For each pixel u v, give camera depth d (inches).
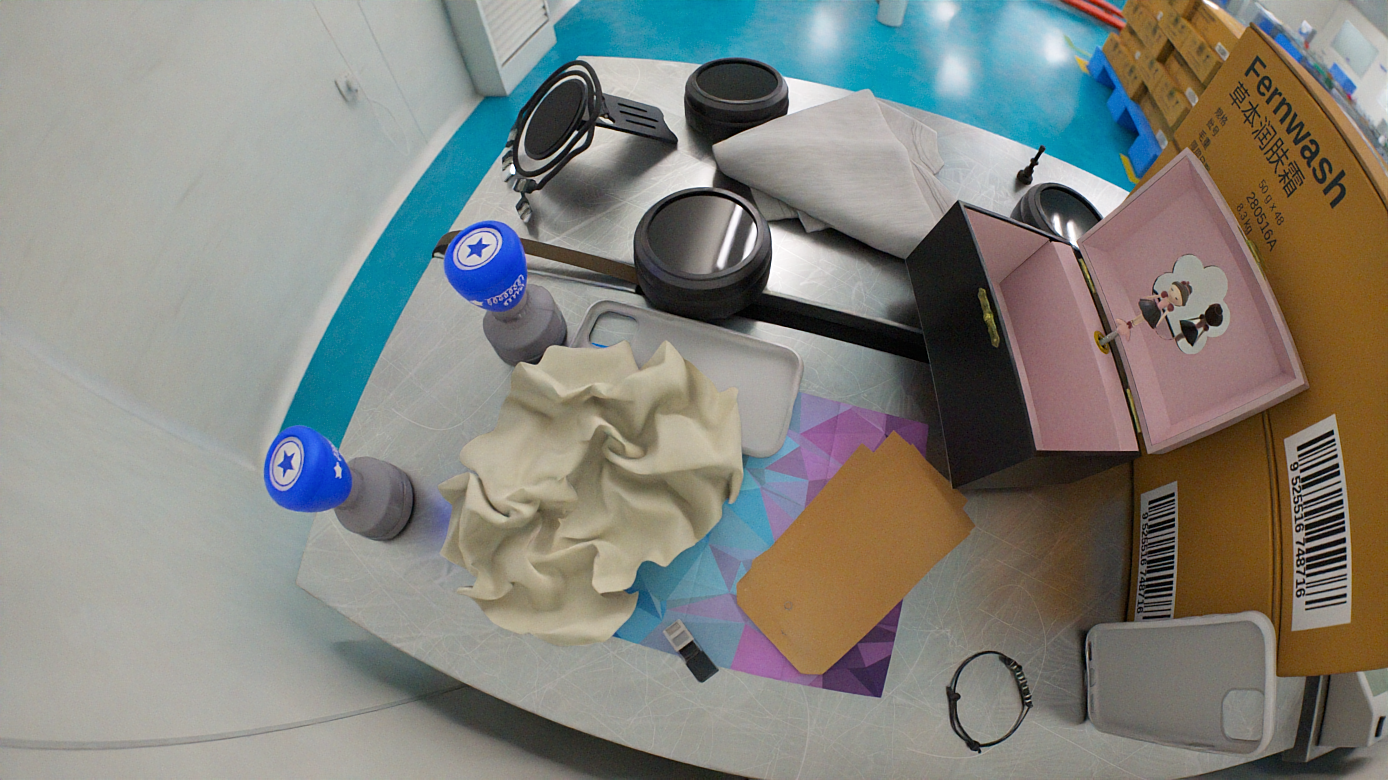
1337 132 3.76
